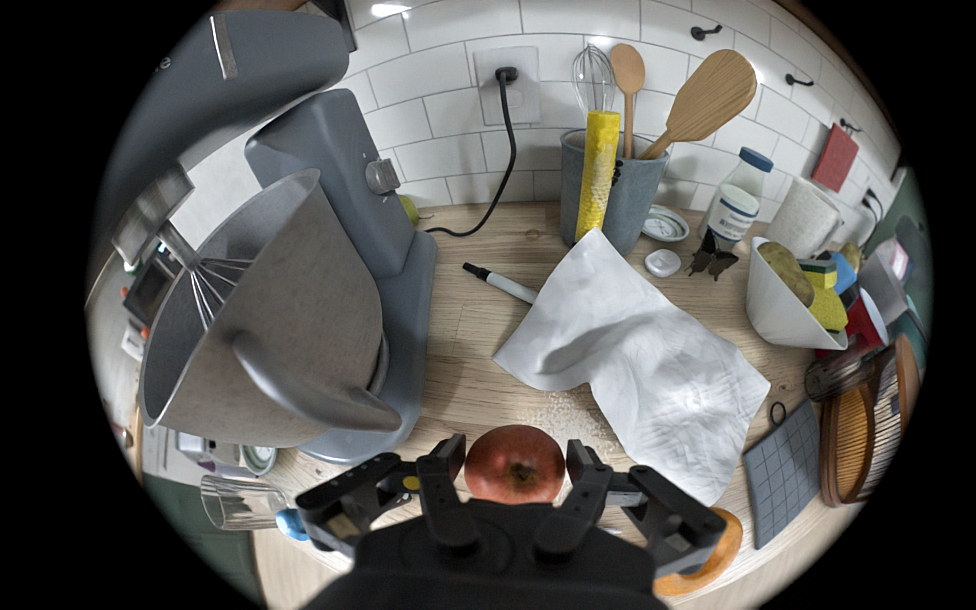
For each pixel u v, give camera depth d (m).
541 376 0.201
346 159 0.163
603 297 0.223
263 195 0.136
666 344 0.219
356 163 0.177
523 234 0.351
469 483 0.103
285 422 0.077
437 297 0.291
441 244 0.356
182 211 0.361
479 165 0.355
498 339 0.248
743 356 0.184
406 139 0.313
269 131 0.113
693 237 0.321
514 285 0.273
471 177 0.375
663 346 0.217
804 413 0.116
